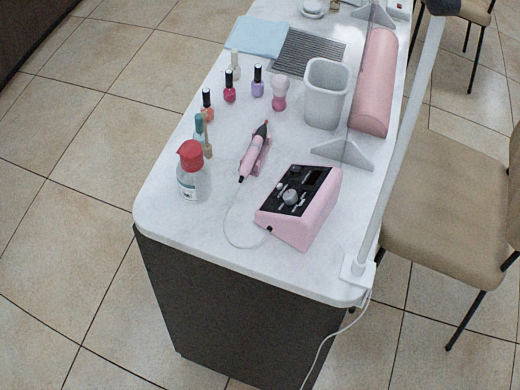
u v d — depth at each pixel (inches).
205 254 32.36
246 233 33.10
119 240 67.45
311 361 41.06
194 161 31.49
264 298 34.88
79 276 63.75
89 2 106.21
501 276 43.20
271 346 41.70
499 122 84.57
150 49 93.60
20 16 82.44
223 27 98.19
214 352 49.25
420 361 57.48
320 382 56.21
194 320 44.10
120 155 76.83
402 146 21.63
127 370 56.37
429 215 46.97
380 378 56.34
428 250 45.08
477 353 57.58
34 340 57.50
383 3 51.64
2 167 75.13
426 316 61.30
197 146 31.73
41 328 58.66
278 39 45.26
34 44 94.16
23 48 87.37
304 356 40.72
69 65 91.20
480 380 55.15
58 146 77.96
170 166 36.43
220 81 42.25
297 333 37.48
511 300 62.08
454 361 57.17
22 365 55.10
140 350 58.02
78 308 60.90
